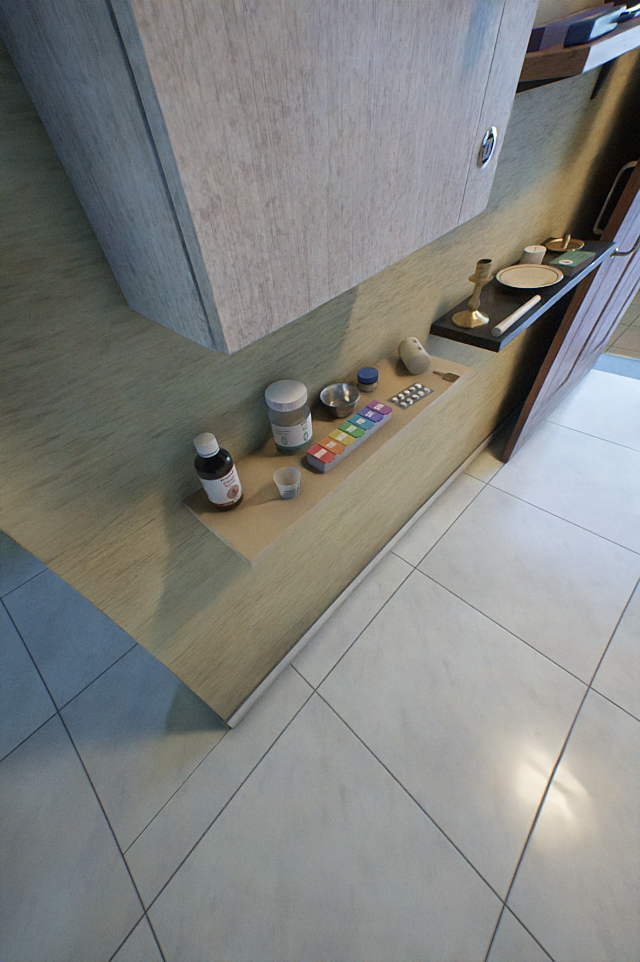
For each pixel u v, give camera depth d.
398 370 0.796
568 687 1.230
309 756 1.159
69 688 1.353
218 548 0.727
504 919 0.951
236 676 1.072
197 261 0.278
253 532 0.543
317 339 0.648
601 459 1.846
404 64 0.324
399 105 0.338
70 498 0.466
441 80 0.360
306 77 0.271
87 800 1.151
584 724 1.169
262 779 1.135
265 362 0.586
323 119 0.293
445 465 1.614
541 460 1.873
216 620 0.849
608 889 0.974
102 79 0.239
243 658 1.050
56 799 1.162
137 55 0.212
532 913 0.955
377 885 0.992
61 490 0.454
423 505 1.639
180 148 0.235
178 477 0.570
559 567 1.494
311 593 1.194
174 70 0.219
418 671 1.283
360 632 1.381
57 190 0.336
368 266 0.401
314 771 1.136
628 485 1.732
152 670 1.361
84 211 0.353
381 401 0.729
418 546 1.601
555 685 1.235
